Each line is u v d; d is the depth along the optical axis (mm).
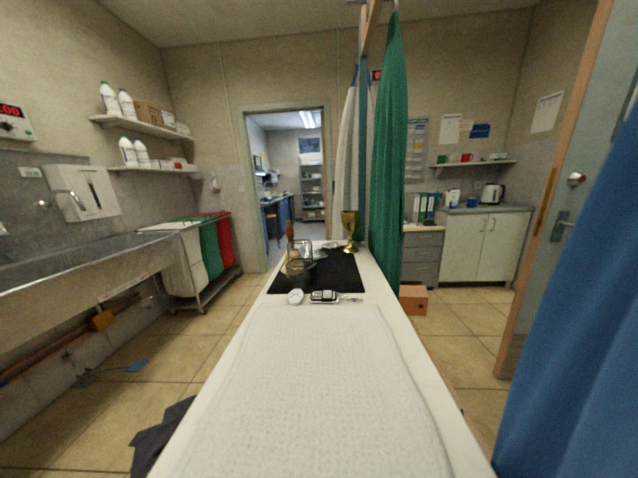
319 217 5982
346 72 2078
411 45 1980
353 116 806
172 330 1800
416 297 1764
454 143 2215
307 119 4593
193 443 214
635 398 109
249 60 2098
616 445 117
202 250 2088
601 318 133
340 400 248
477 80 2033
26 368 1125
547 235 942
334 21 1877
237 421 232
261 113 2292
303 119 4576
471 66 2002
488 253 2041
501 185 2077
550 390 162
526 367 177
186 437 223
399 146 531
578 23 1530
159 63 2114
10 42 1128
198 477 189
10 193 1099
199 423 231
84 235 1415
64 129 1339
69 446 1021
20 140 1149
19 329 811
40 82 1237
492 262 2067
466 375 1262
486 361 1347
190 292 1886
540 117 1813
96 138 1519
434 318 1771
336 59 2050
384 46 1995
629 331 108
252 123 4635
